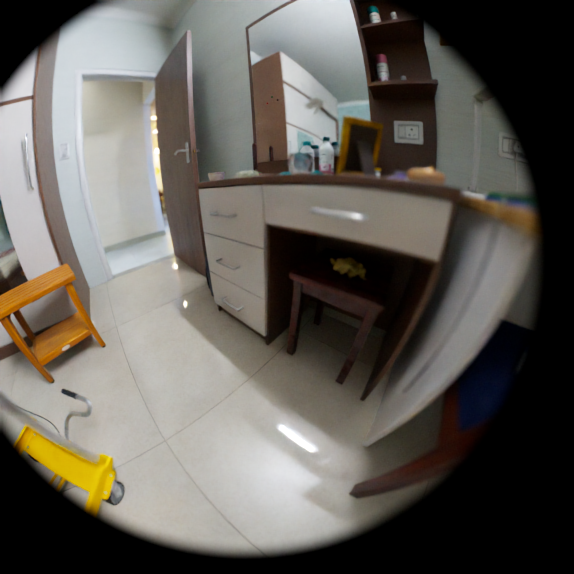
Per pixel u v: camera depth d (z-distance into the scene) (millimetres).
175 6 716
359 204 356
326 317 984
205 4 652
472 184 295
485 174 274
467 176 332
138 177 2438
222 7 605
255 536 151
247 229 656
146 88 1824
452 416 130
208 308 1141
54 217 805
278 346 831
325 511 193
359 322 851
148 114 2170
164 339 891
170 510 205
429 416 344
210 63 936
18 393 370
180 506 222
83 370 632
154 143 5579
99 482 178
